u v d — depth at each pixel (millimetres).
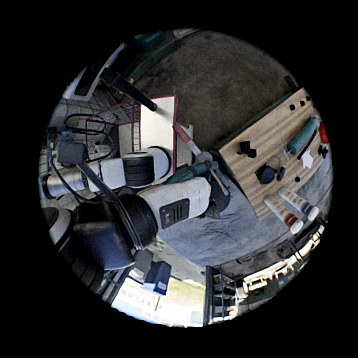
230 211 1483
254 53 593
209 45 697
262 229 1508
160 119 433
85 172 57
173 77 992
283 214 265
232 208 1460
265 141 338
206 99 1048
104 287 509
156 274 1898
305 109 219
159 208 94
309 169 311
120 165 266
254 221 1477
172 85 1038
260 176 360
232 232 1618
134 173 279
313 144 263
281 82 685
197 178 132
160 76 1002
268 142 336
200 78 954
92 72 67
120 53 509
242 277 2318
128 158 268
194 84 998
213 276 1858
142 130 463
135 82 1060
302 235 1409
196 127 1188
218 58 785
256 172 387
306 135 229
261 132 331
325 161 800
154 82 1043
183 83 1011
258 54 579
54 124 328
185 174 129
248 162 381
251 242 1651
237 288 1787
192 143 305
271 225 1451
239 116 1047
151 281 1698
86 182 192
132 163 268
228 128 1124
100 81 935
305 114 230
